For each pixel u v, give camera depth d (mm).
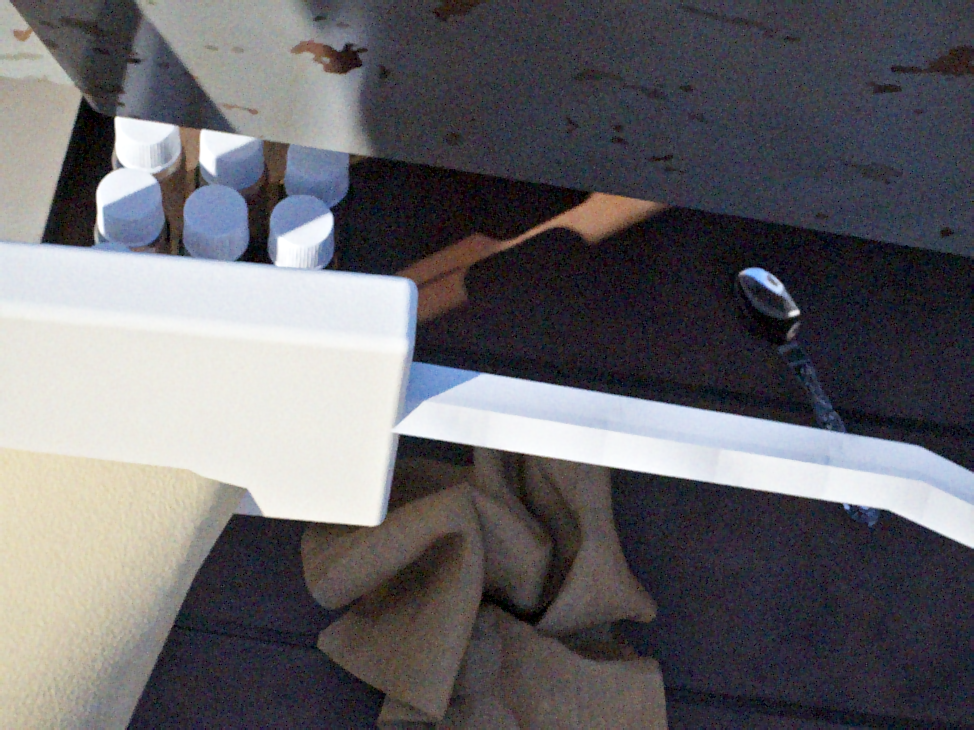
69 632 145
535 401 135
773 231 969
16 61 873
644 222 962
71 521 141
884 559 885
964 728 845
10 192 900
